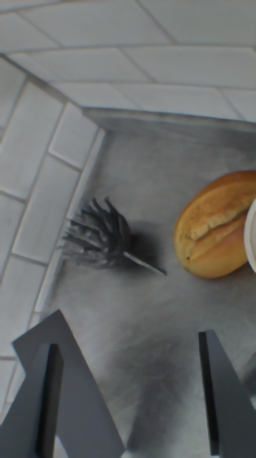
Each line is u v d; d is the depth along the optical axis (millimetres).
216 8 323
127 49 438
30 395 111
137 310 651
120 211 686
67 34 437
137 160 683
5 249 646
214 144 624
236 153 607
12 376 735
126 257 671
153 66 461
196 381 597
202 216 525
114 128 694
